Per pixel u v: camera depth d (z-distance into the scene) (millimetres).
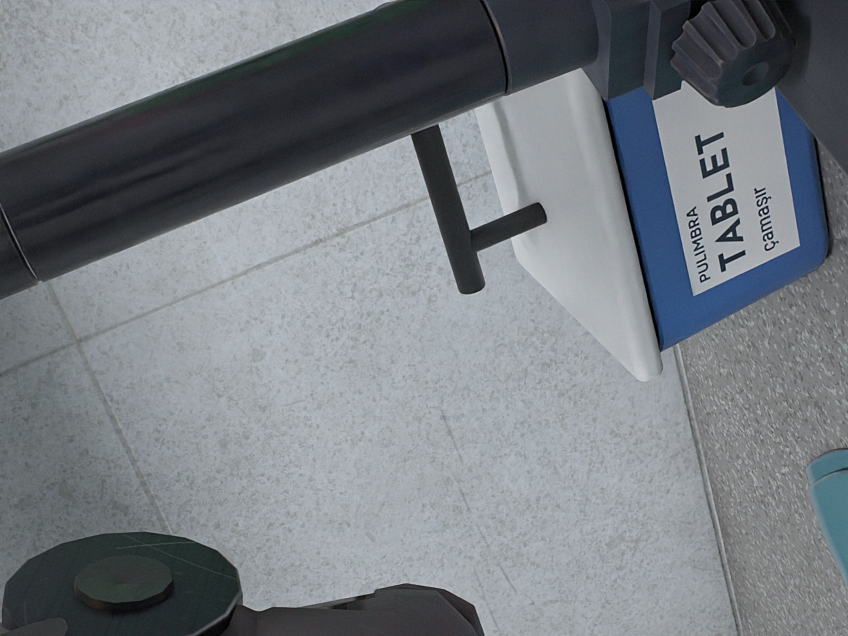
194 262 687
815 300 607
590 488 829
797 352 647
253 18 648
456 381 766
